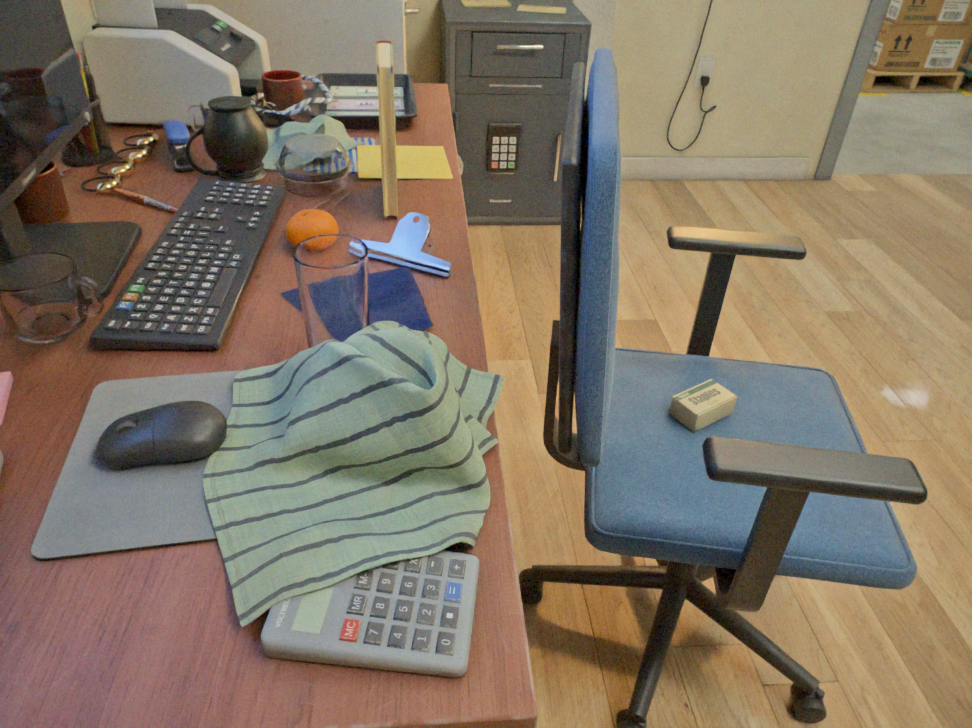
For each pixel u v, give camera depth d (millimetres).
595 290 793
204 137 1153
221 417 679
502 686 506
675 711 1264
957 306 2420
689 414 1143
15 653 515
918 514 1659
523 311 2301
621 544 989
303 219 985
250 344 826
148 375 774
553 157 2658
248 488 638
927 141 3764
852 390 2027
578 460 1187
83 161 1216
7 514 615
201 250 965
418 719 486
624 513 1012
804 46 2952
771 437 1153
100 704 487
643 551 990
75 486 638
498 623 546
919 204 3099
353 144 1341
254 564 565
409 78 1616
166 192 1151
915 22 4274
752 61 2970
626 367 1294
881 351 2188
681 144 3150
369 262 991
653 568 1362
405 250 980
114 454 642
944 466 1791
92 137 1218
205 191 1111
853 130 3872
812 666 1344
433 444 609
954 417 1947
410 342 628
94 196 1129
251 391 741
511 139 2591
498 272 2499
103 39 1286
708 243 1242
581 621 1401
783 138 3171
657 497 1034
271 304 896
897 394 2019
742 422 1173
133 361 793
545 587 1461
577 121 829
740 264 2608
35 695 491
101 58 1304
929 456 1818
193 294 878
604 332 823
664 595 1323
